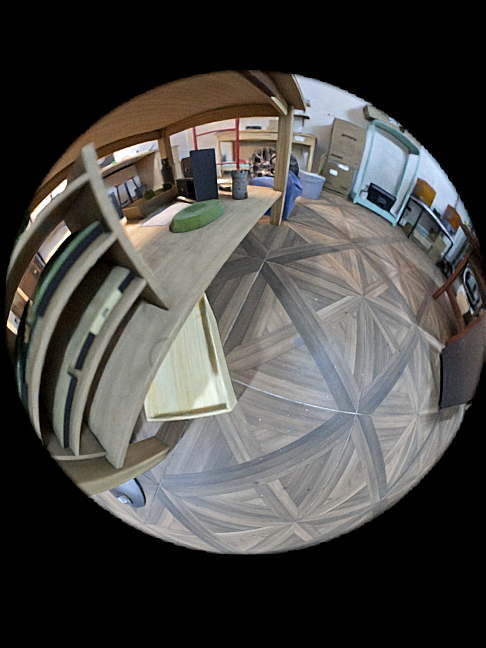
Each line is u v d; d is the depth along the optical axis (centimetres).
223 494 18.2
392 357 37.0
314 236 72.0
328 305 48.6
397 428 21.9
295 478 21.0
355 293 51.8
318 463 22.9
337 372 36.8
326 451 24.7
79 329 9.6
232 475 22.5
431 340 37.3
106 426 11.4
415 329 41.9
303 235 71.7
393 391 30.4
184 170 36.1
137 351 18.7
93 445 7.0
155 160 96.3
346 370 36.9
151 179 125.2
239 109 19.3
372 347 39.9
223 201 47.1
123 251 11.5
